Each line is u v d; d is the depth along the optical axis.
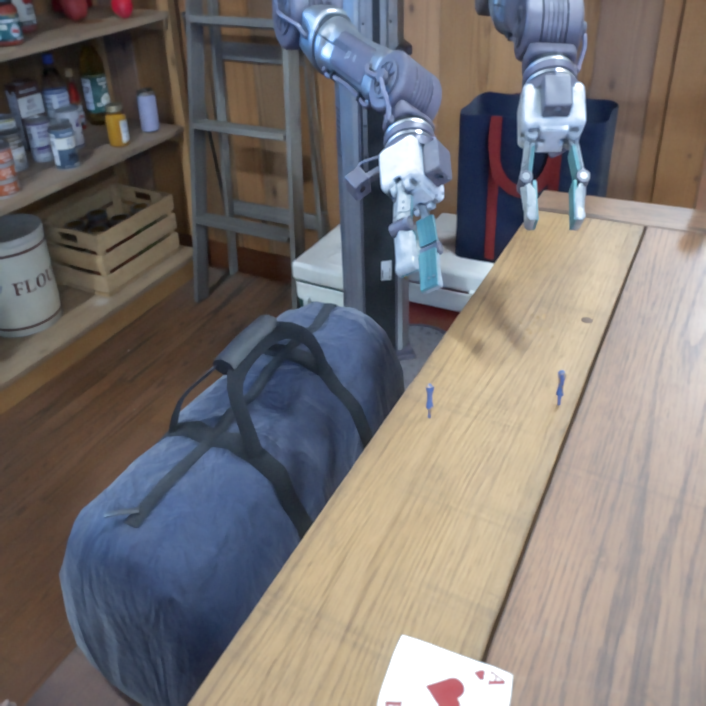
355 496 0.682
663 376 0.816
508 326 0.918
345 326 1.105
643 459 0.706
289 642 0.558
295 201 2.376
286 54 2.221
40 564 1.712
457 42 2.122
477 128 1.792
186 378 2.313
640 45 1.897
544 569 0.603
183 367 2.366
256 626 0.571
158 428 2.108
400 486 0.690
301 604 0.585
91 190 2.841
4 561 1.727
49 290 2.410
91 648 0.857
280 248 2.764
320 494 0.924
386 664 0.538
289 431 0.921
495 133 1.759
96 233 2.489
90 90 2.657
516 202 1.821
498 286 1.006
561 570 0.602
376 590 0.593
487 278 1.027
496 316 0.940
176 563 0.756
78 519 0.829
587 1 1.916
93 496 1.889
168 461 0.867
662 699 0.510
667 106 1.905
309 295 2.164
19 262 2.296
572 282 1.004
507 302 0.968
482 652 0.544
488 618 0.566
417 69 0.879
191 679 0.783
